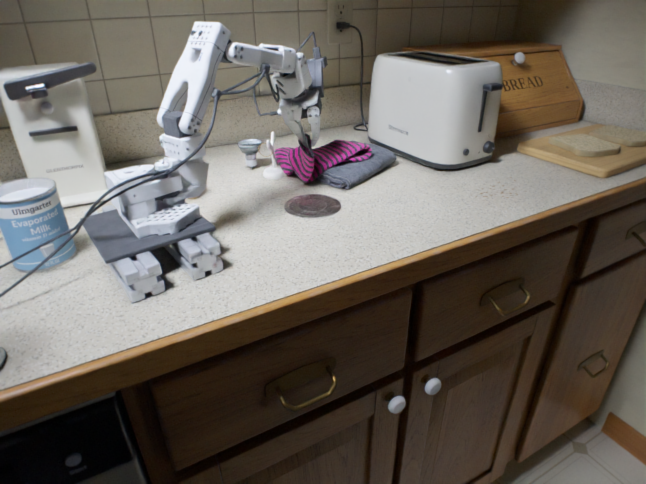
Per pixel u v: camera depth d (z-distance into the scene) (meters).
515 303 0.810
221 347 0.488
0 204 0.521
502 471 1.156
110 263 0.557
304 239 0.637
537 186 0.799
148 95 0.921
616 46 1.103
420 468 0.906
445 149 0.843
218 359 0.528
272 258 0.592
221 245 0.624
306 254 0.600
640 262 1.023
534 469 1.293
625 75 1.102
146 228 0.545
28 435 0.440
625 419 1.330
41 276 0.559
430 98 0.825
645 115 1.065
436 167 0.867
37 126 0.689
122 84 0.888
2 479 0.443
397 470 0.882
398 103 0.898
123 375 0.441
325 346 0.603
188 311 0.496
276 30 0.993
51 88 0.675
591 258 0.887
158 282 0.518
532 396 1.093
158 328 0.471
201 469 0.592
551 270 0.825
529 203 0.736
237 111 1.013
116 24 0.840
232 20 0.939
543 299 0.858
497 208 0.720
